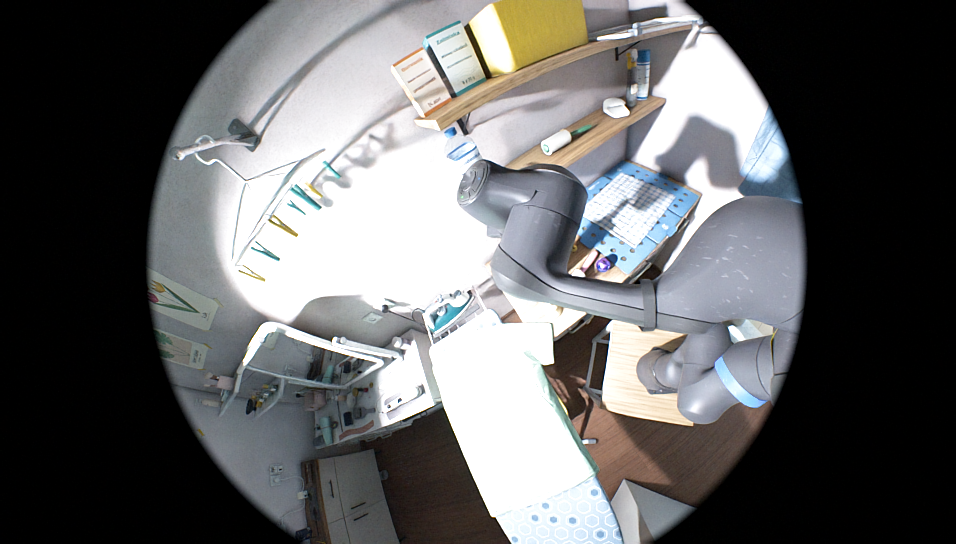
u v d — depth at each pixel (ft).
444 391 2.237
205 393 1.814
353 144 1.336
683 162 1.982
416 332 3.615
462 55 0.894
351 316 2.664
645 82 1.546
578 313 2.125
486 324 2.580
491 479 1.436
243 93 0.629
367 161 1.490
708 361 0.749
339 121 1.159
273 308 1.860
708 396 0.617
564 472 1.234
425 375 2.892
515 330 2.369
